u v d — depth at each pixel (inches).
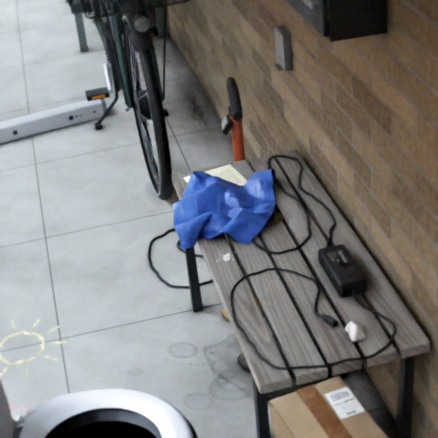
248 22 117.03
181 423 71.22
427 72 64.51
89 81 173.07
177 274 115.62
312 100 95.75
